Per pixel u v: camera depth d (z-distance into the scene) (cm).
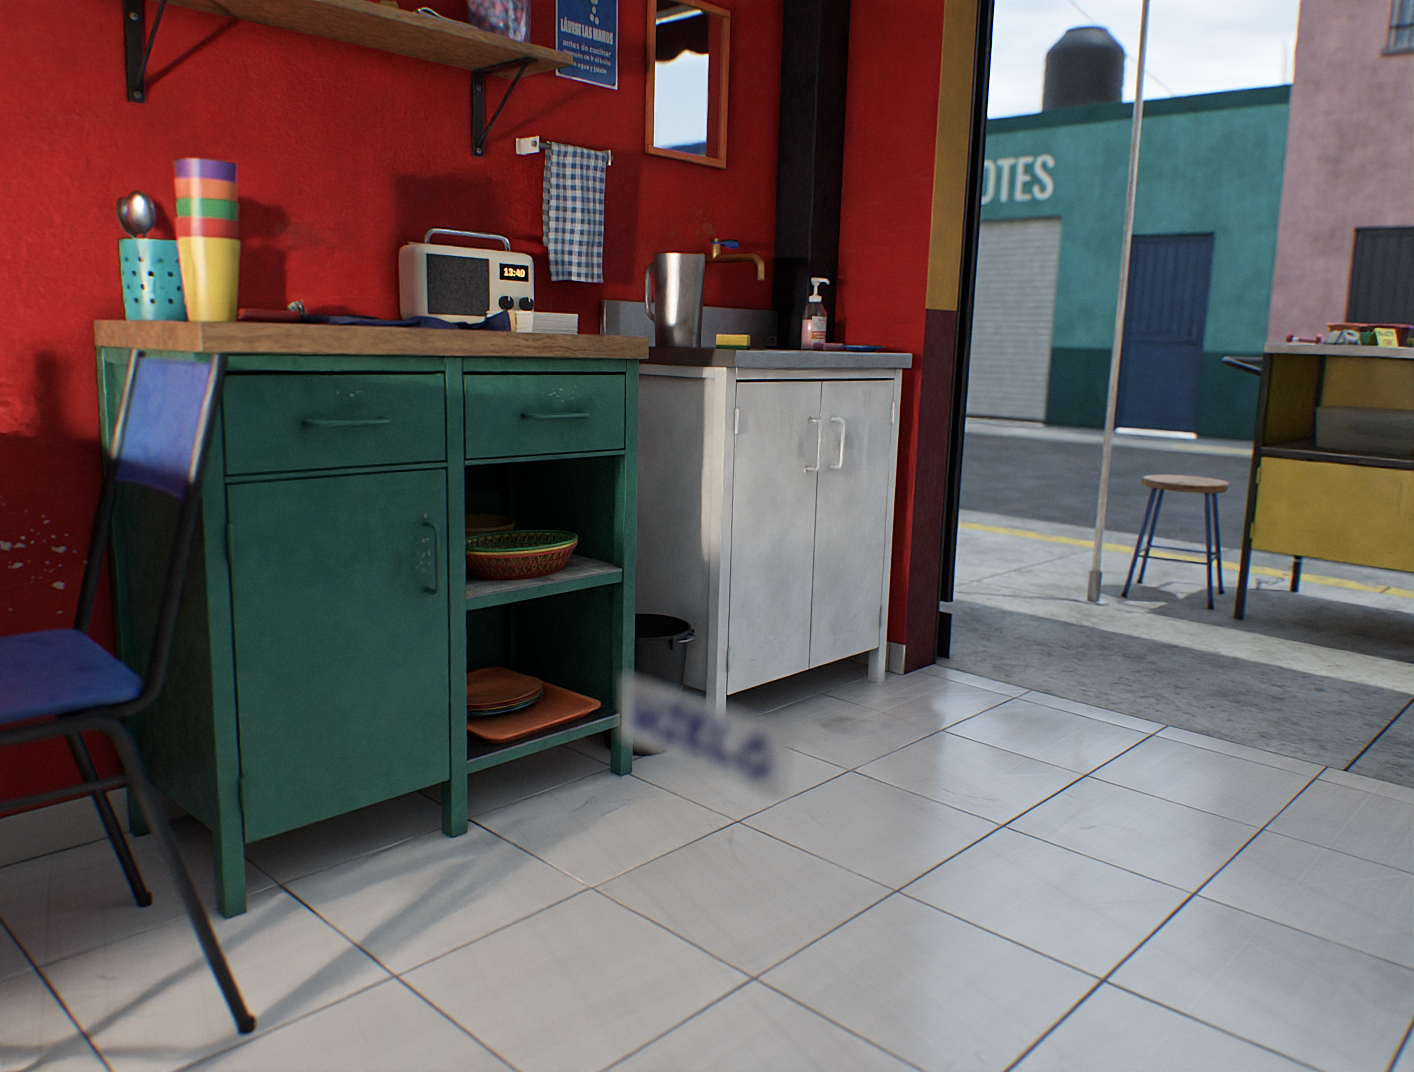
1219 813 206.4
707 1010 141.0
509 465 228.2
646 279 243.4
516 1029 136.1
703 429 228.0
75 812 178.0
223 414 148.2
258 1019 136.0
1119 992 147.7
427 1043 132.8
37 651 134.7
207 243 148.9
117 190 169.7
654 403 237.4
